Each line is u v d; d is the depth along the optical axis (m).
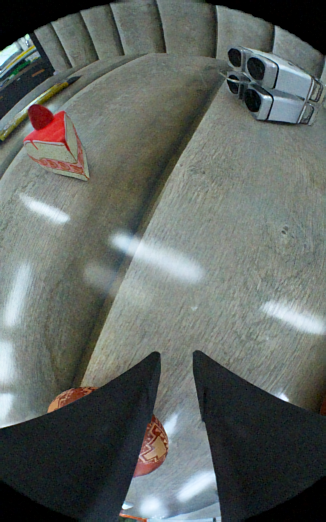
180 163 0.161
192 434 0.116
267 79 0.090
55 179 0.175
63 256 0.156
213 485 0.088
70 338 0.142
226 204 0.149
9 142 0.222
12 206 0.178
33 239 0.163
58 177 0.175
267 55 0.064
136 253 0.149
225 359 0.128
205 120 0.171
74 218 0.161
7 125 0.221
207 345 0.132
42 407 0.131
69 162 0.136
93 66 0.276
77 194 0.166
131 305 0.143
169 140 0.168
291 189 0.146
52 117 0.106
